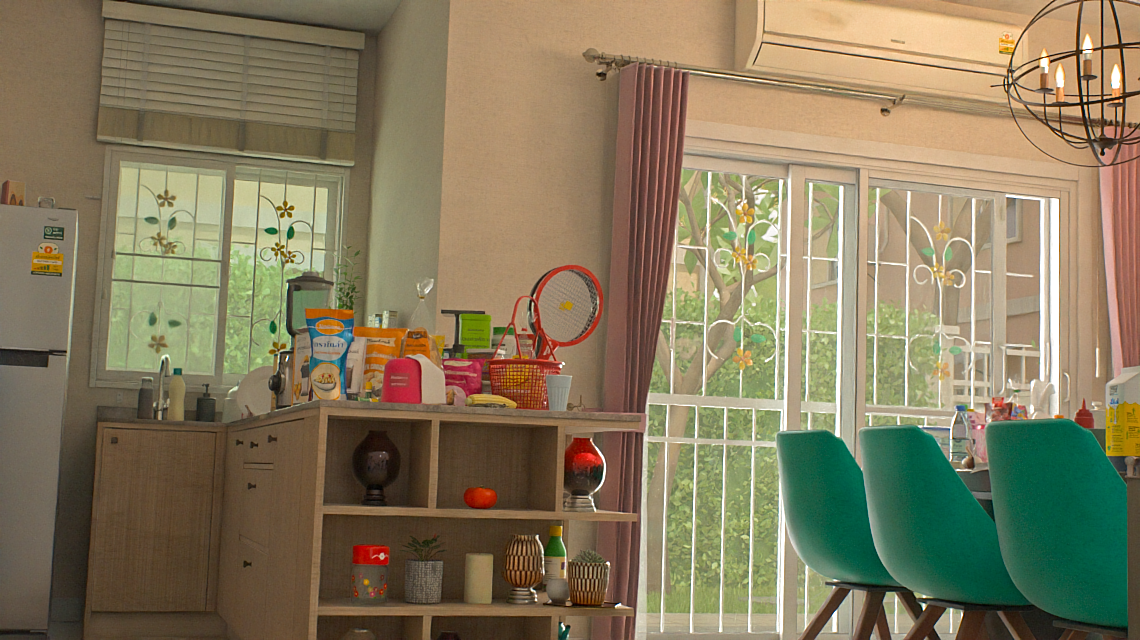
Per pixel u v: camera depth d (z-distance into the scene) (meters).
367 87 6.837
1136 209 6.072
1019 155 6.164
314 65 6.721
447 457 3.925
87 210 6.387
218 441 5.885
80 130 6.408
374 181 6.683
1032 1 6.065
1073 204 6.235
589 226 5.515
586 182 5.527
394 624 3.840
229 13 6.603
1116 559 3.177
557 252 5.465
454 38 5.410
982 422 5.236
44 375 5.443
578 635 5.360
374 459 3.705
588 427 3.832
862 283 5.882
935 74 5.870
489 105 5.431
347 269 6.731
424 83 5.763
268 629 4.245
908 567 3.910
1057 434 3.254
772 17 5.606
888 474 3.937
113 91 6.418
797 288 5.852
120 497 5.746
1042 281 6.339
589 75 5.570
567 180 5.503
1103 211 6.069
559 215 5.481
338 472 3.828
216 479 5.869
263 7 6.499
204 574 5.822
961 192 6.139
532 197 5.453
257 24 6.601
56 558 6.221
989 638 4.529
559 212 5.482
